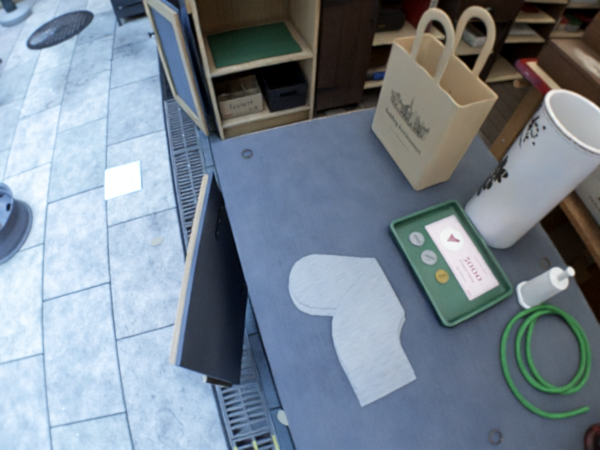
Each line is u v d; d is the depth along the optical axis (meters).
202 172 1.788
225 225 0.918
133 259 1.527
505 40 1.836
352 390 0.467
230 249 0.997
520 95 2.208
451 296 0.534
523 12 1.778
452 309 0.523
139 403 1.220
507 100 2.166
